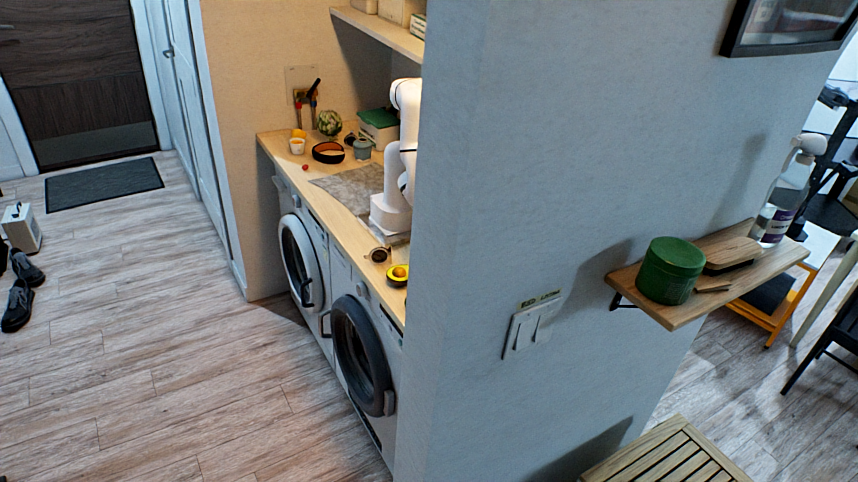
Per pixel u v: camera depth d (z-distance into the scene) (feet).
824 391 8.044
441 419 3.083
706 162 3.015
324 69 7.122
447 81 1.979
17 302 7.888
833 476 6.791
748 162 3.327
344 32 6.978
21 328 7.792
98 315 8.181
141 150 12.658
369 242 5.217
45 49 10.366
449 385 2.907
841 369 8.478
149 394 7.069
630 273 3.158
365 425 6.819
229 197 7.590
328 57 7.057
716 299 3.017
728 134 2.972
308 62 6.951
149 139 12.610
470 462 3.672
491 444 3.690
